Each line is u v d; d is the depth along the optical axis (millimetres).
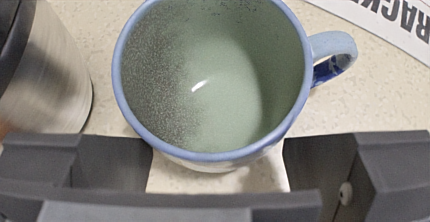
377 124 209
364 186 71
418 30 222
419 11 227
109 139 100
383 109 211
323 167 102
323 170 102
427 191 65
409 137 76
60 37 159
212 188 208
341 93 217
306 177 122
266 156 210
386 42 224
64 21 254
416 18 225
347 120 211
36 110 148
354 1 233
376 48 223
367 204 68
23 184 61
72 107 182
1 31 101
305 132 212
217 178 209
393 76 216
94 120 227
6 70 112
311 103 217
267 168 208
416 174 67
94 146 87
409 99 211
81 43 245
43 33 138
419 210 69
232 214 57
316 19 233
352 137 78
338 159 88
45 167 70
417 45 219
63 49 161
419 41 219
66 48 166
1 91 114
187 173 211
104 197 59
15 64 117
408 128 205
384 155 73
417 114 207
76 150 75
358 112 212
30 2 120
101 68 237
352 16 229
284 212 59
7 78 114
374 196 65
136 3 250
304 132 212
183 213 57
